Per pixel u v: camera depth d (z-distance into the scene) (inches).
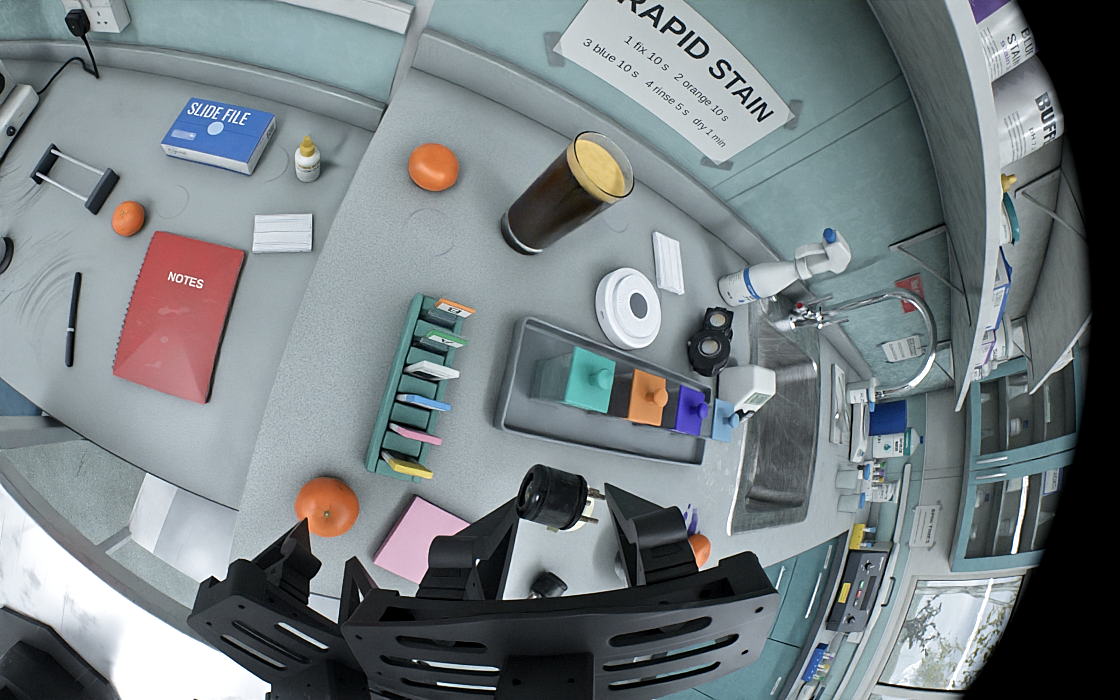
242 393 16.84
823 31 6.70
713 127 14.56
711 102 13.30
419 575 11.21
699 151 16.49
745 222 19.54
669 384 16.73
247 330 17.62
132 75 18.01
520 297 15.33
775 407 27.88
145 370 15.03
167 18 14.50
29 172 14.23
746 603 2.32
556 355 15.05
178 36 16.05
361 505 11.69
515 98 17.07
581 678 2.53
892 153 8.49
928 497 18.35
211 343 16.48
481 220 15.64
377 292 13.63
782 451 25.22
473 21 13.95
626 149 17.81
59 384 13.29
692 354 16.80
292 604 5.01
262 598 4.53
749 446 18.28
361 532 11.44
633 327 15.57
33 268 13.71
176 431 15.28
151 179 17.41
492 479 13.24
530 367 14.57
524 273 15.66
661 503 15.28
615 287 16.02
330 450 11.86
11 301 12.72
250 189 19.22
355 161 21.52
